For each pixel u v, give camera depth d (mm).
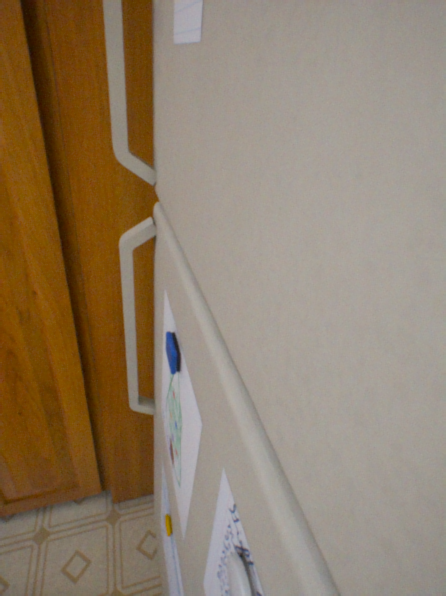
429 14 66
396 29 74
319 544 120
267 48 131
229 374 224
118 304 755
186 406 359
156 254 521
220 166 196
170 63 313
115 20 360
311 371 117
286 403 137
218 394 235
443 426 70
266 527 167
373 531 92
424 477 75
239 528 208
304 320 119
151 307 785
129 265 519
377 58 80
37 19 468
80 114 542
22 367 750
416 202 72
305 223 114
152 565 1060
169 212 379
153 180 461
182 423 392
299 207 117
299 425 128
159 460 726
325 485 114
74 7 473
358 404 95
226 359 234
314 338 114
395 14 74
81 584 1004
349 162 91
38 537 1093
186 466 386
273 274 140
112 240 670
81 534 1112
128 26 500
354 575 102
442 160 66
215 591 284
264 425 162
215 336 254
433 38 66
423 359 73
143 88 547
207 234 234
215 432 250
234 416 206
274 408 148
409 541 80
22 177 549
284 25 118
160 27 348
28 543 1077
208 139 215
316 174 106
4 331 690
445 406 69
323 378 110
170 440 513
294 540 145
